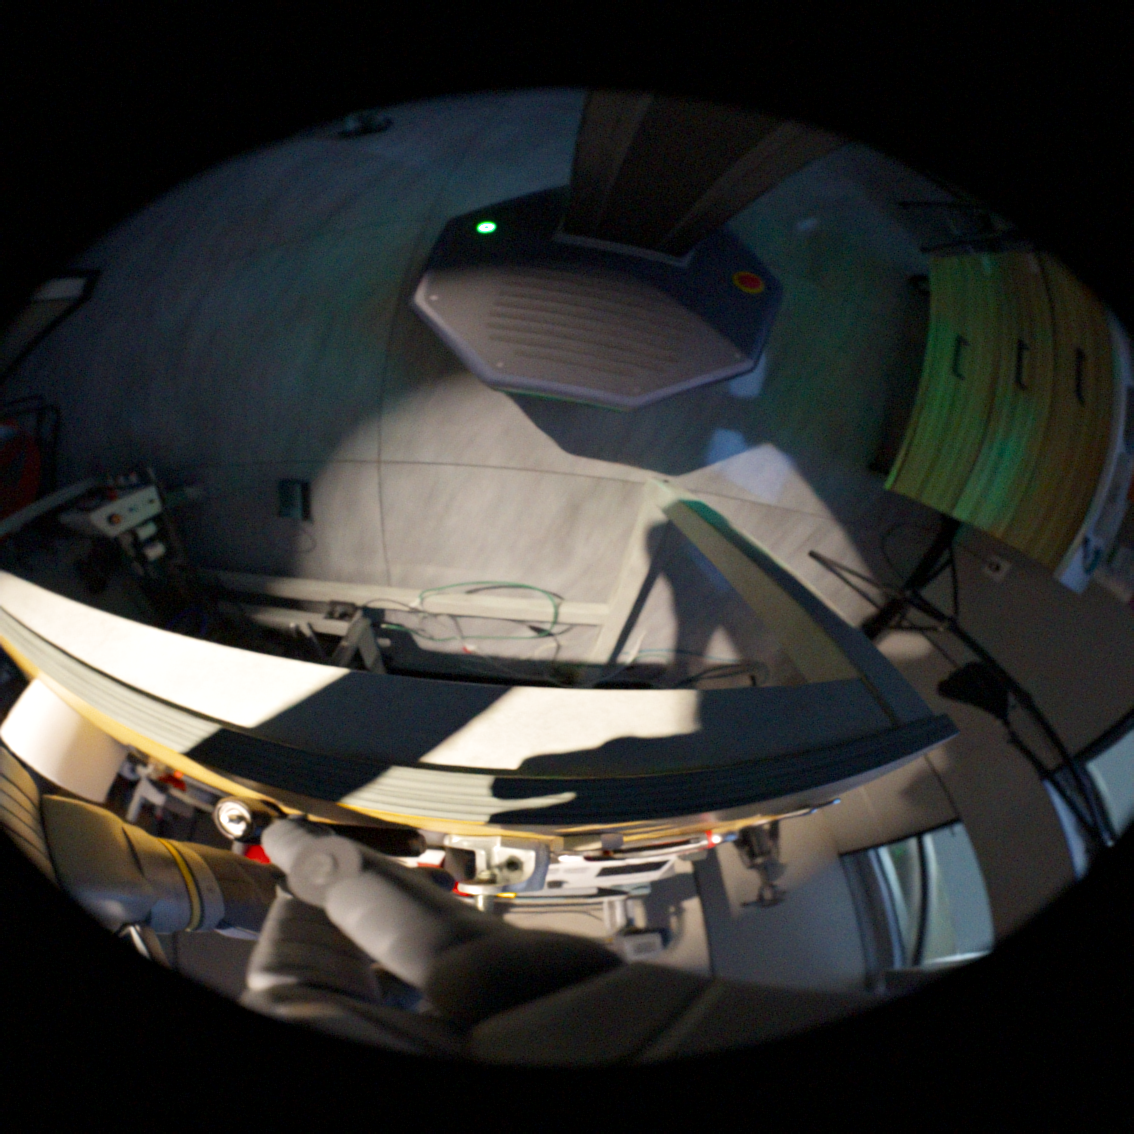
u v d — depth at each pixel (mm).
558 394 422
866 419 623
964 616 736
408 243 327
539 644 1095
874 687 176
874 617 1129
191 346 373
